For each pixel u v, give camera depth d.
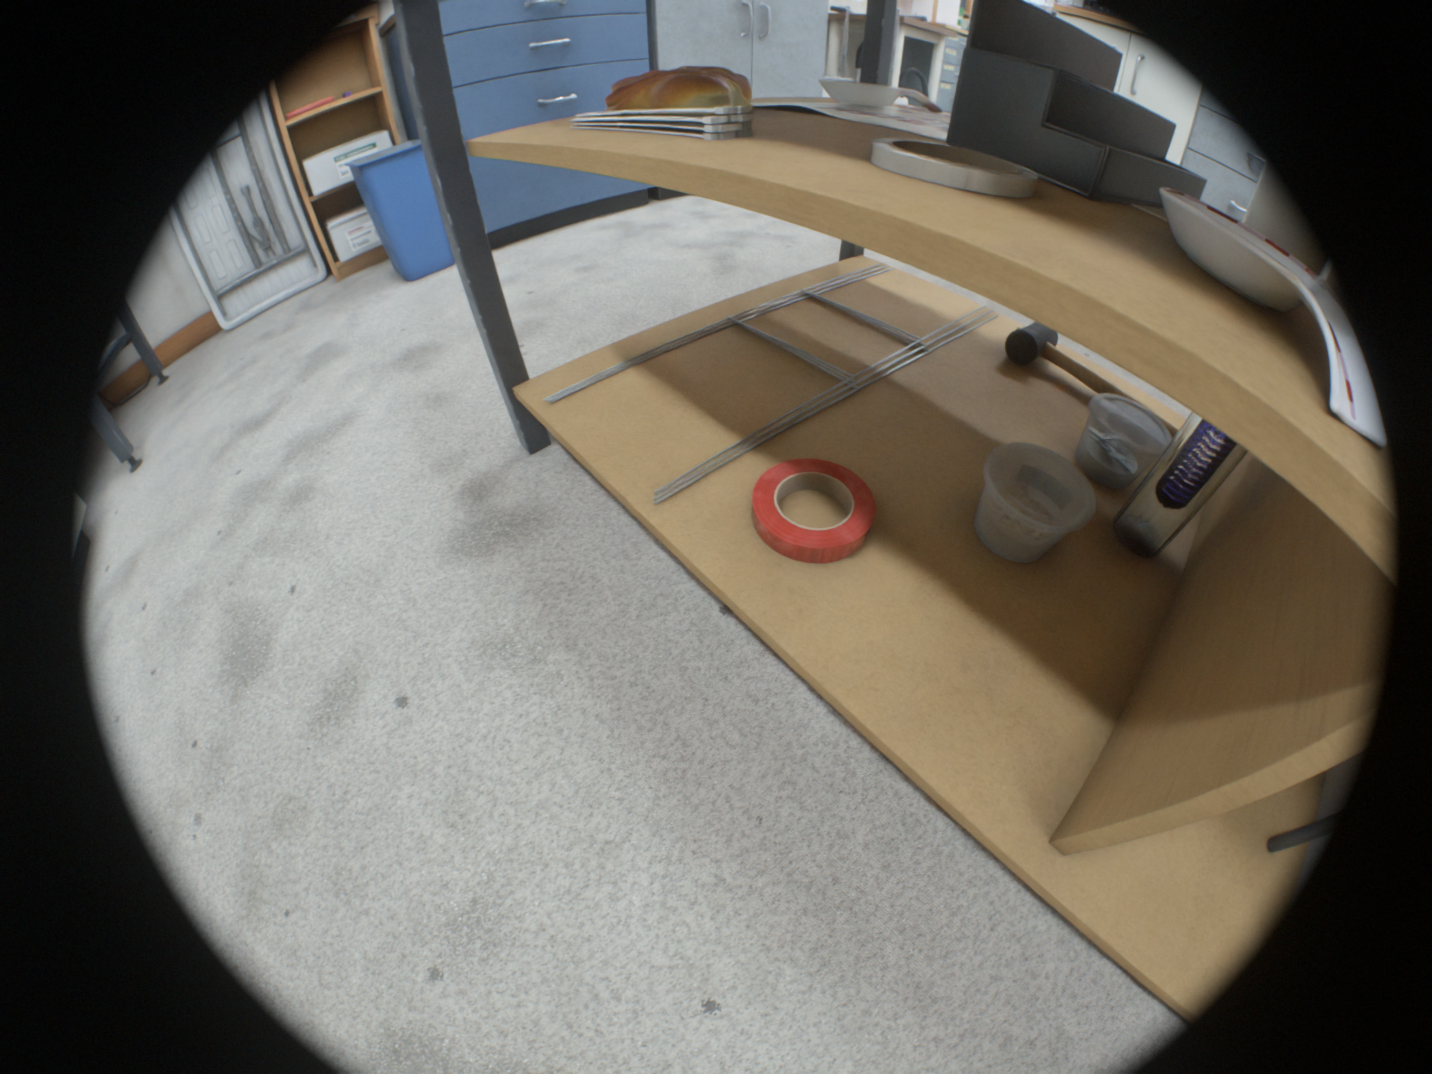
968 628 0.428
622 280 1.180
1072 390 0.680
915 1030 0.318
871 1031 0.321
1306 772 0.128
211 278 1.102
